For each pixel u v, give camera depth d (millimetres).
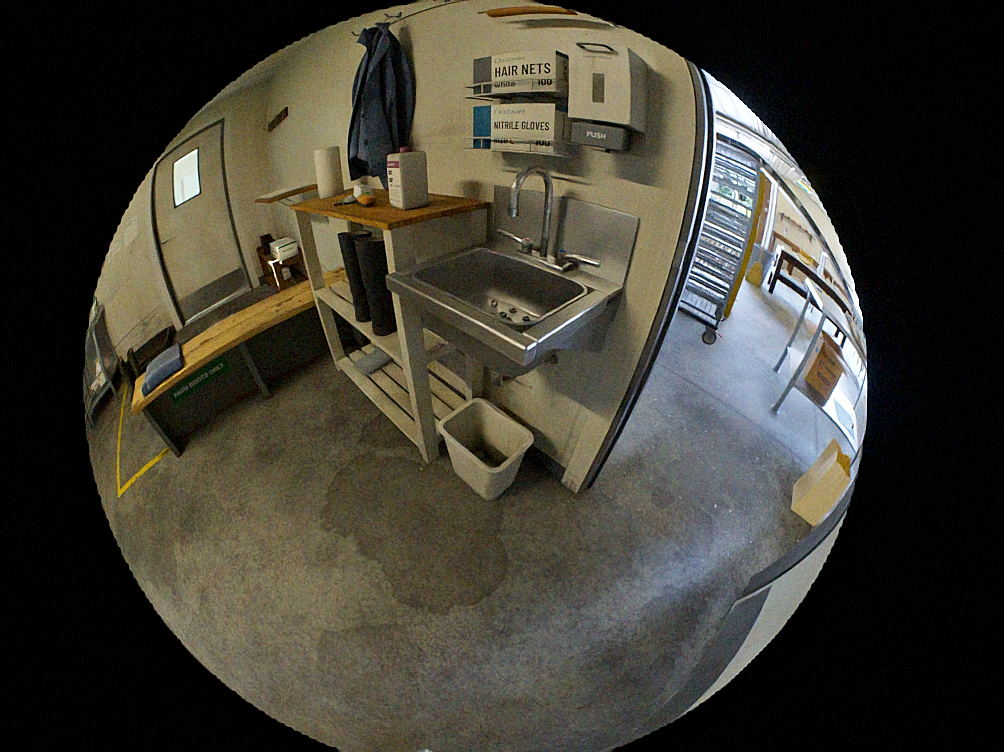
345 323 1881
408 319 849
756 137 1695
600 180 568
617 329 745
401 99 759
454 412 1148
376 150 808
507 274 796
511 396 1220
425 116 774
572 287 677
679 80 272
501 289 834
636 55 259
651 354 731
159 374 1005
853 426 917
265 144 1964
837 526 285
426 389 1059
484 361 647
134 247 1372
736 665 324
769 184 3388
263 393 1545
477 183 809
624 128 419
